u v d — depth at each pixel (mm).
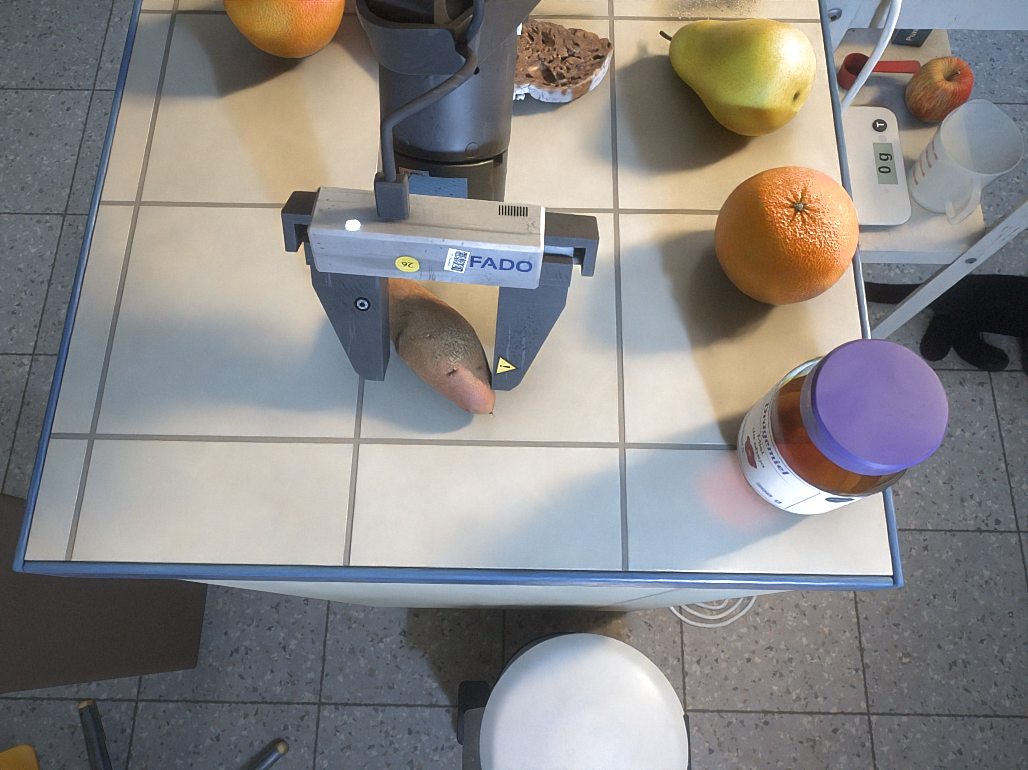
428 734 1220
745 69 431
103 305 450
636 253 461
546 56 489
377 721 1226
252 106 493
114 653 995
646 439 425
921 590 1289
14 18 1659
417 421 428
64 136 1566
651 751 866
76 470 419
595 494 416
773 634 1267
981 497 1338
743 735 1220
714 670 1250
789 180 394
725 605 1276
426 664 1252
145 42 509
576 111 492
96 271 457
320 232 283
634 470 420
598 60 484
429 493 416
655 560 405
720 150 483
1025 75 1615
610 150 483
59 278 1467
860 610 1279
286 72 501
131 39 509
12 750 739
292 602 1282
